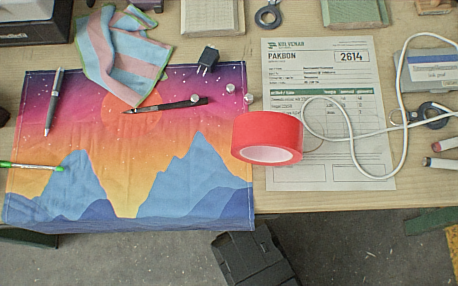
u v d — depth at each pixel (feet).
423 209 4.366
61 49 2.489
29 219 2.125
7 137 2.293
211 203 2.092
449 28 2.416
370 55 2.372
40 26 2.313
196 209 2.084
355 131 2.209
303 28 2.463
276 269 3.940
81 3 2.608
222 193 2.114
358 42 2.407
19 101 2.372
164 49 2.420
